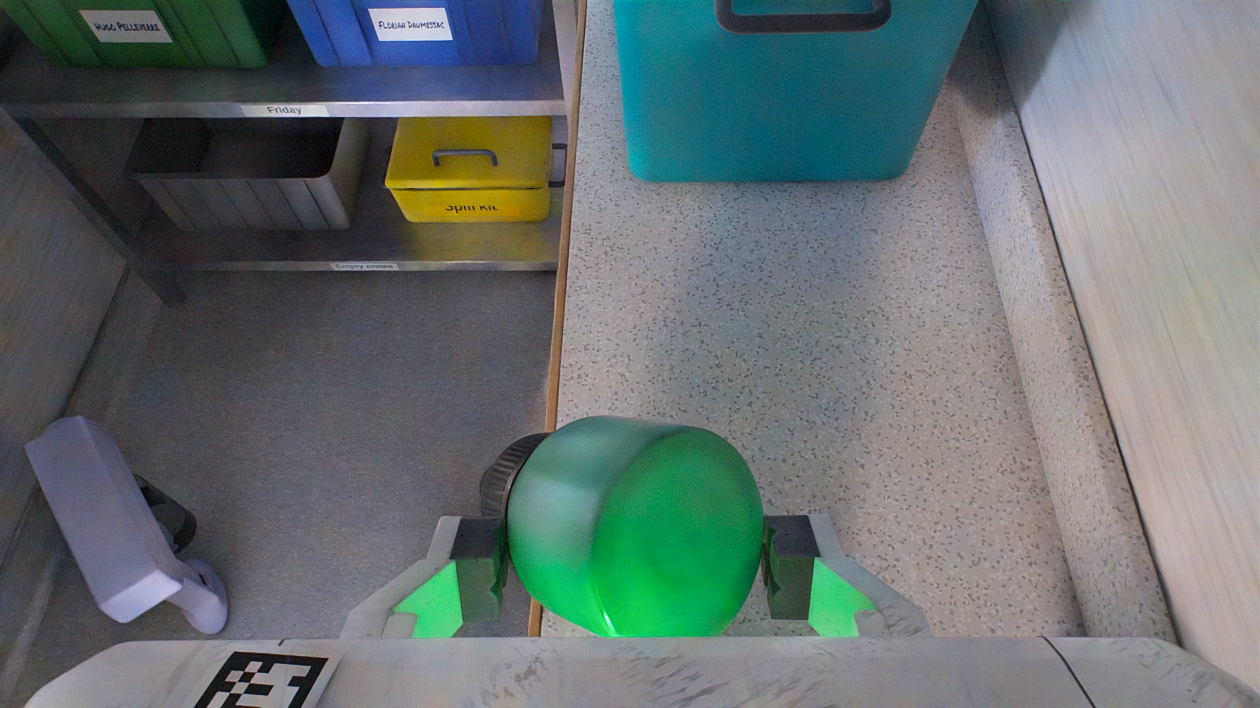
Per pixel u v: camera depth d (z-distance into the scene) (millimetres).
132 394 1674
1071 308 556
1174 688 136
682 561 181
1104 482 496
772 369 621
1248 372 399
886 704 134
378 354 1700
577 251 685
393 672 141
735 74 609
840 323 640
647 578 175
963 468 576
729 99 630
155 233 1677
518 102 1264
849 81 613
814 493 571
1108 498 491
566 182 724
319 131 1796
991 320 636
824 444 589
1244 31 404
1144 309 483
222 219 1639
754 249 679
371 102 1273
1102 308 528
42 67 1339
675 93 627
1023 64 645
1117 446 511
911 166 717
